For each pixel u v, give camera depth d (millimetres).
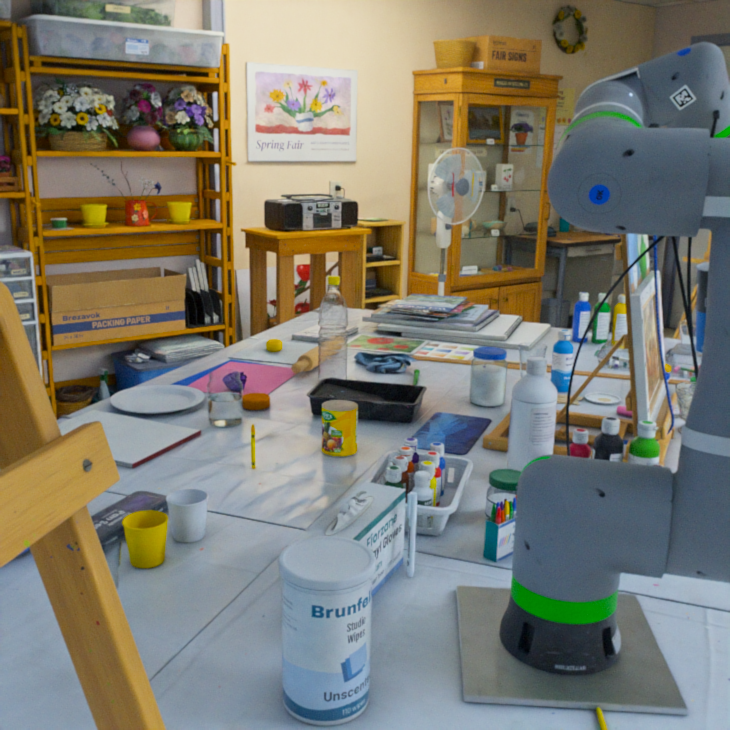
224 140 4445
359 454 1803
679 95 1312
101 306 4034
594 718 995
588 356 2663
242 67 4427
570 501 1021
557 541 1027
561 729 974
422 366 2507
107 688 507
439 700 1021
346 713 971
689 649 1133
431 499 1441
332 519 1204
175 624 1166
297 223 4329
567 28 5759
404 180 5222
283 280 4265
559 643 1057
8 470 428
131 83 4186
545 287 6133
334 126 4820
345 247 4422
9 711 986
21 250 3740
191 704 1003
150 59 3848
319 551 986
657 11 6251
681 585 1296
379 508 1243
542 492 1037
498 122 5382
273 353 2605
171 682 1043
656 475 1027
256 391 2218
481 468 1740
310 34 4619
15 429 476
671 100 1318
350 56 4799
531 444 1628
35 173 3727
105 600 495
